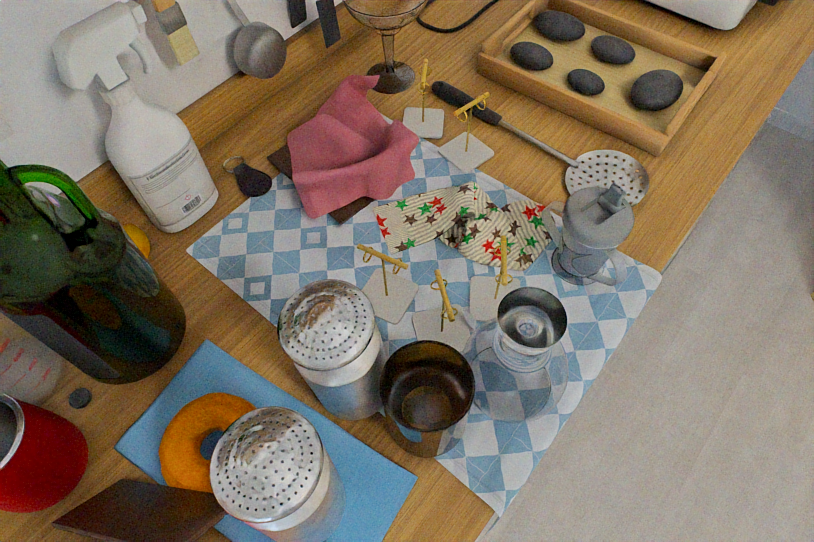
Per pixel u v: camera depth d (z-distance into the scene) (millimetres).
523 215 703
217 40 731
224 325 635
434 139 786
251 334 628
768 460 1401
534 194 728
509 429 563
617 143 774
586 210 589
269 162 769
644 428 1452
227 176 757
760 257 1727
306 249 688
